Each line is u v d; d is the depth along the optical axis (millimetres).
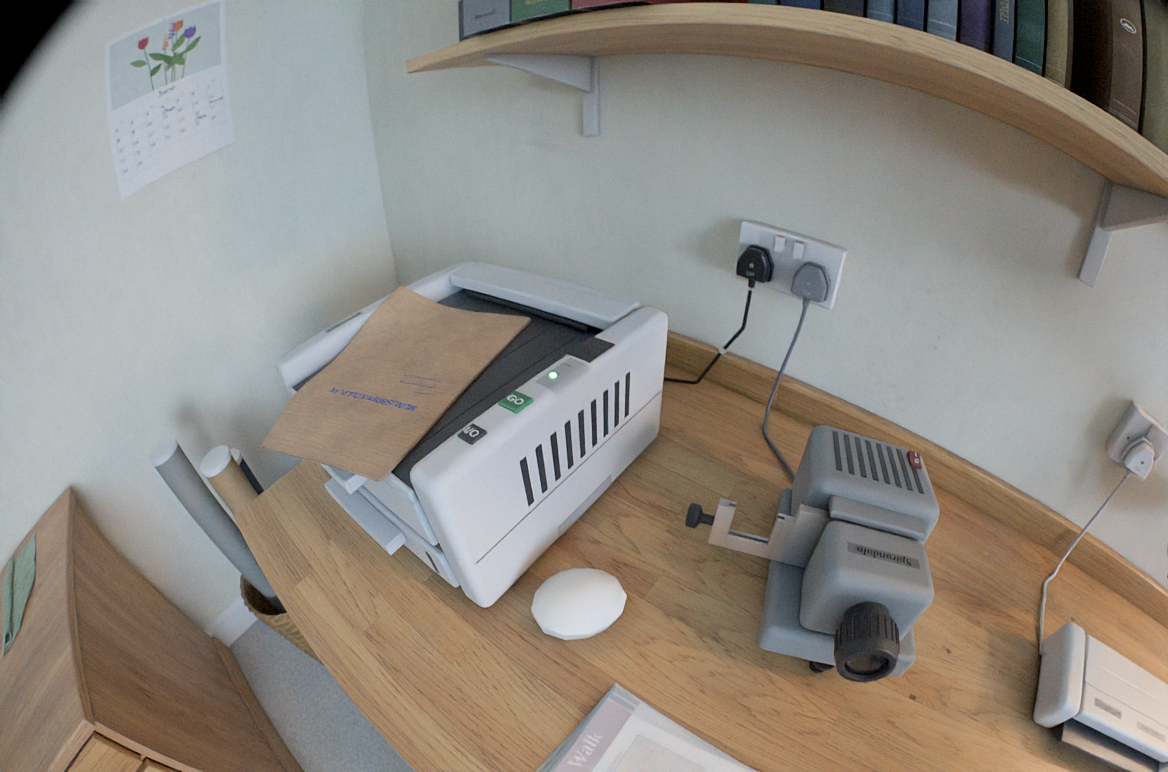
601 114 563
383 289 1155
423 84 677
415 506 362
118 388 579
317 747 902
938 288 452
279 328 930
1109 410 351
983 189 338
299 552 494
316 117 701
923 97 312
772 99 423
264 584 853
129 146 341
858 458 418
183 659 689
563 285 560
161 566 802
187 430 794
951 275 430
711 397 723
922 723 353
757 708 386
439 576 486
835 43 218
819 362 629
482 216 841
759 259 536
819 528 392
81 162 250
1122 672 273
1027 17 94
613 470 562
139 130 340
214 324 762
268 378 961
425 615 450
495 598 451
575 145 624
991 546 508
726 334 700
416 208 942
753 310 645
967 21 132
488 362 481
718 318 690
